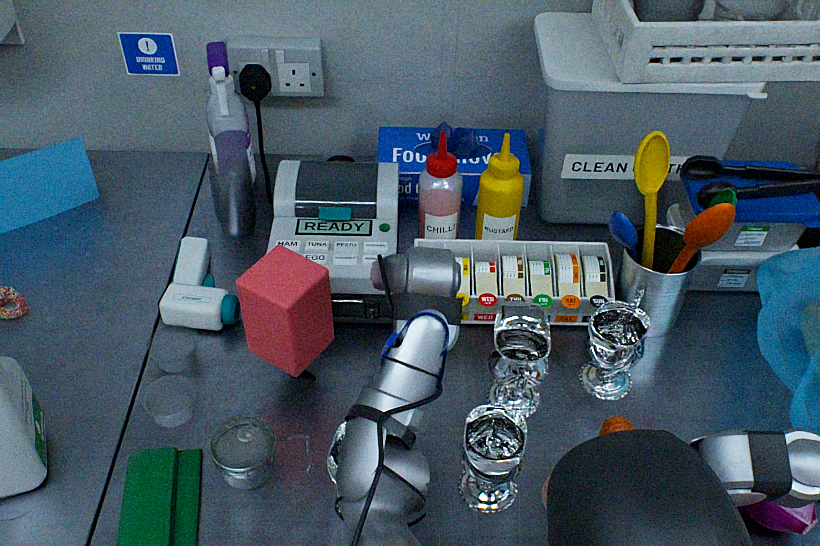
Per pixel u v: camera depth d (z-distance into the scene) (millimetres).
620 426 991
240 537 916
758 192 1101
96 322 1137
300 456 993
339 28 1283
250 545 909
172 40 1293
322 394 1060
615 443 530
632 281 1093
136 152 1417
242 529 923
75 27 1281
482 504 949
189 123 1403
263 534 919
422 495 728
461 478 974
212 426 1020
